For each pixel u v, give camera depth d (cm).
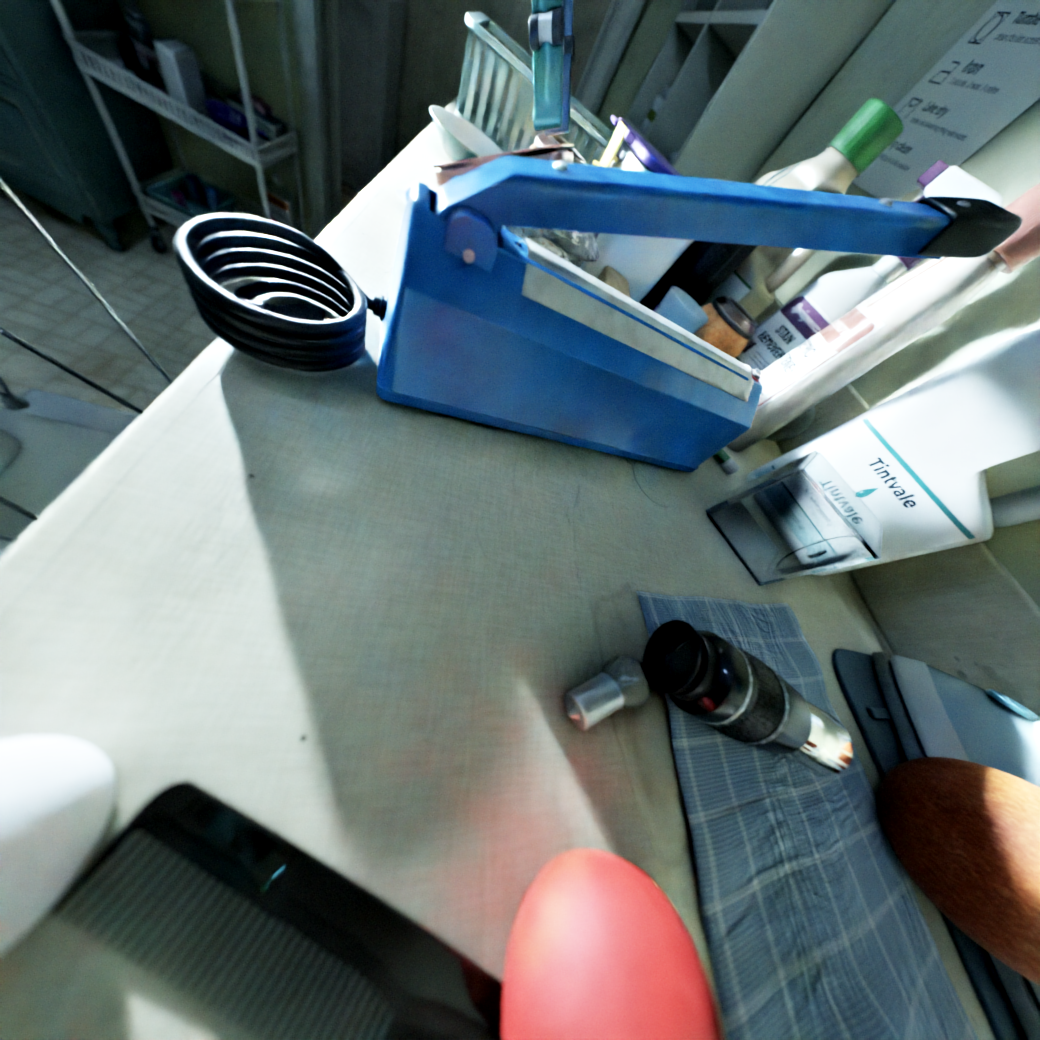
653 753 14.8
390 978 8.2
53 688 8.0
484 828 10.6
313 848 8.7
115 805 7.6
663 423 22.4
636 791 13.6
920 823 16.5
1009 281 32.5
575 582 17.4
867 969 14.5
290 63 97.3
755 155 65.1
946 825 15.7
